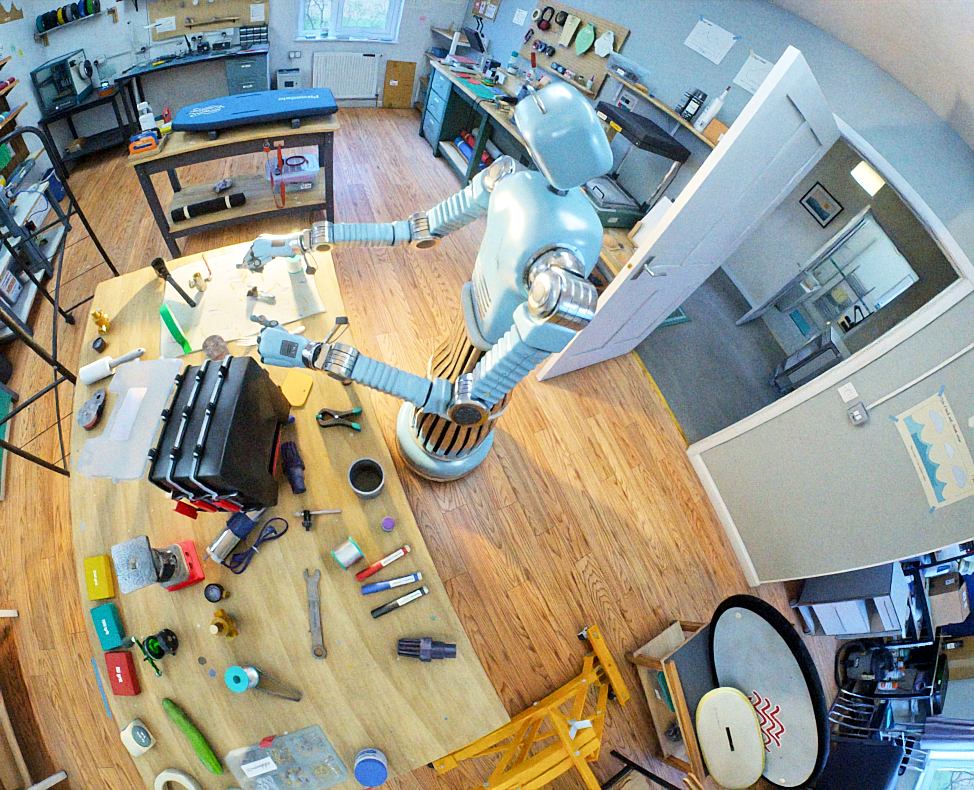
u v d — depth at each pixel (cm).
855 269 388.1
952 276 152.8
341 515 70.1
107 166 190.9
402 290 216.8
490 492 169.8
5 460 76.1
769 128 76.9
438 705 54.6
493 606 141.5
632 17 146.8
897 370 94.3
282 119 145.6
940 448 76.1
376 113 348.1
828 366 240.0
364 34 276.8
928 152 55.3
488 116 223.6
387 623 61.4
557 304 51.7
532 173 59.1
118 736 49.2
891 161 71.9
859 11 37.8
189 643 44.1
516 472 179.3
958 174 47.0
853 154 209.3
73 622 66.2
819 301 469.6
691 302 326.6
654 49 147.6
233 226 201.9
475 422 74.0
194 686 39.6
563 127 39.3
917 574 129.6
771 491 166.3
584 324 55.6
